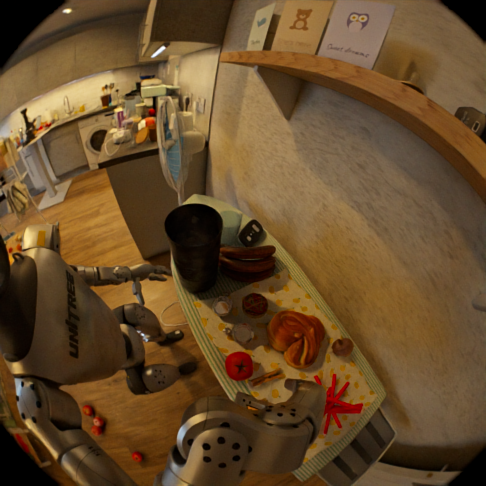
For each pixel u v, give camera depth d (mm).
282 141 467
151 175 844
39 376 60
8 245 529
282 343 346
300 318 384
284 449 65
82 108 1169
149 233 1156
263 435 73
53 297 132
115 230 1404
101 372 177
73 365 117
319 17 115
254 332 385
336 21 102
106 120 1473
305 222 510
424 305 257
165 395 783
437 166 177
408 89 82
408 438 234
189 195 1118
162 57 1035
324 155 375
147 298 1145
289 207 547
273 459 60
